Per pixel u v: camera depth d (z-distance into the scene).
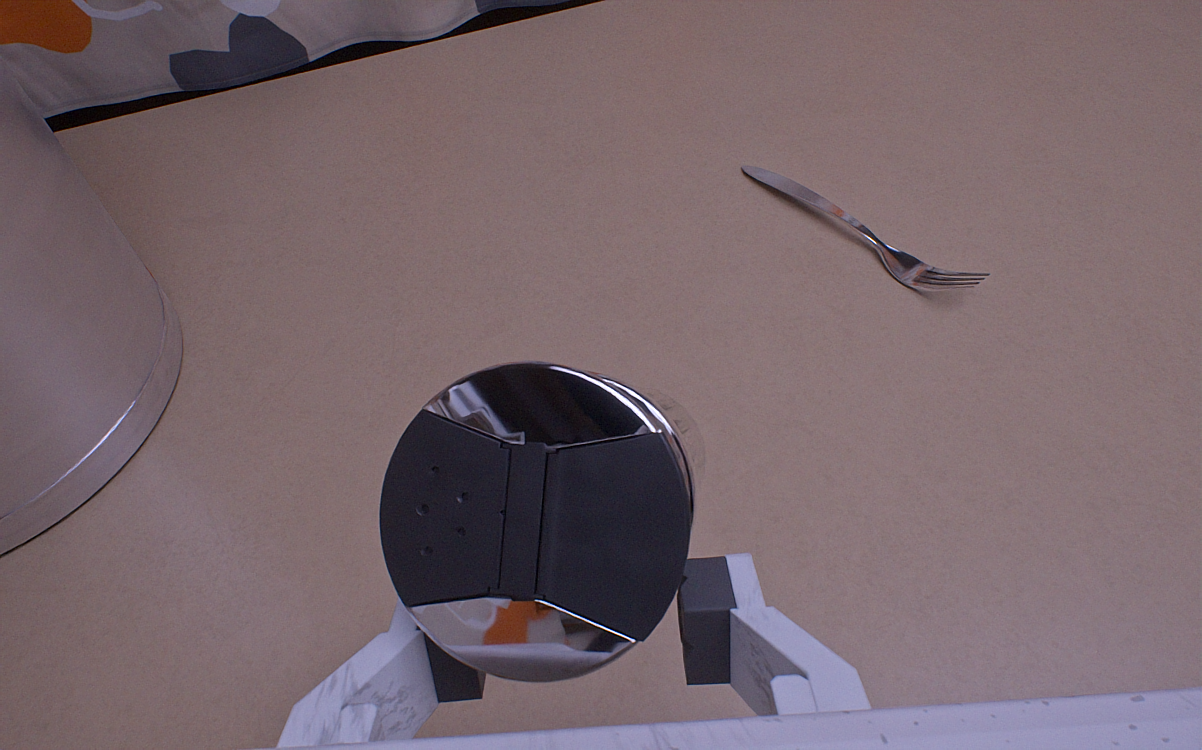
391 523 0.136
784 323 0.512
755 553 0.418
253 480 0.462
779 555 0.417
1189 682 0.369
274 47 0.707
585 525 0.130
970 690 0.372
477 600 0.133
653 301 0.530
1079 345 0.489
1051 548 0.411
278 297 0.551
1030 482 0.435
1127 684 0.370
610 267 0.551
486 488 0.133
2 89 0.384
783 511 0.432
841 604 0.399
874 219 0.566
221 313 0.544
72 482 0.443
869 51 0.694
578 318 0.524
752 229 0.567
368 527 0.440
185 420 0.491
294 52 0.718
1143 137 0.605
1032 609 0.393
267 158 0.647
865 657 0.383
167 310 0.517
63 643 0.409
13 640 0.411
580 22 0.748
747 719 0.113
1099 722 0.108
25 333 0.394
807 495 0.437
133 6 0.655
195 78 0.704
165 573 0.429
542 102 0.674
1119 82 0.648
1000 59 0.676
